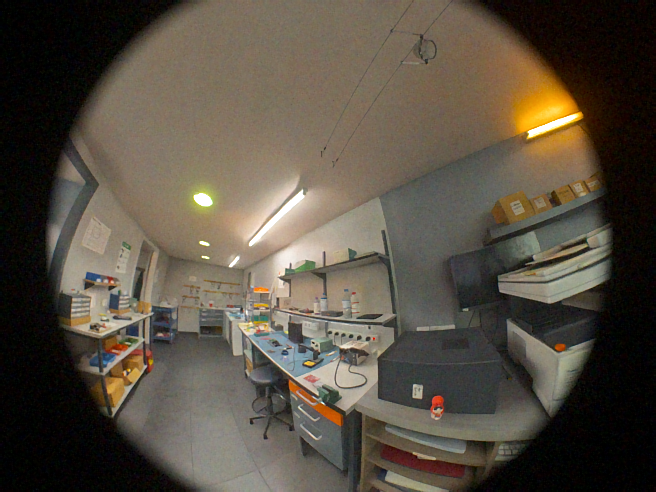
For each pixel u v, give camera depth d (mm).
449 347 338
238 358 1998
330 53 279
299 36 208
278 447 449
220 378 1235
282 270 1791
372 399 349
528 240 318
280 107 486
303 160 817
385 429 287
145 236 1320
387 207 1112
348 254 1084
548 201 204
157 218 1089
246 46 201
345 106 506
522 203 316
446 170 779
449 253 710
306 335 1465
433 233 809
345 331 1091
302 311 1257
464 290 540
